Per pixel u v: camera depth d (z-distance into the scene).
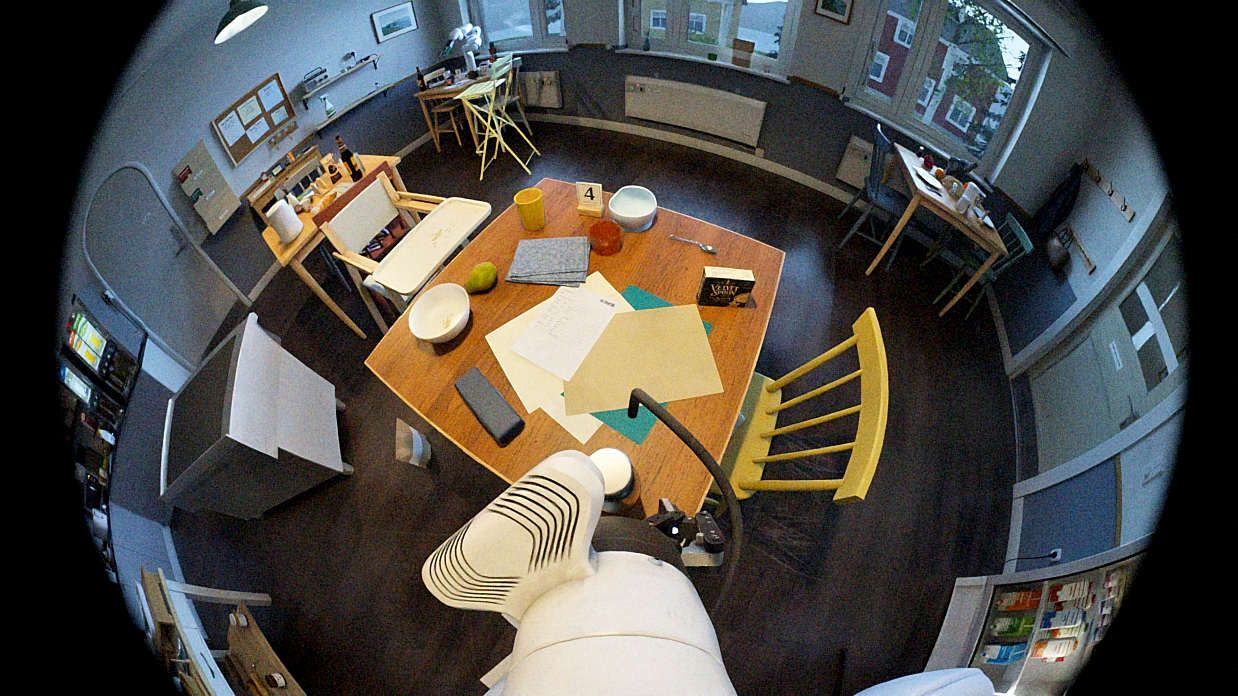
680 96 2.164
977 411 1.202
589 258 0.780
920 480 1.063
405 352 0.643
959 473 1.034
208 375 0.587
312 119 1.650
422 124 2.874
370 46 1.702
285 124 1.405
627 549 0.113
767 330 1.541
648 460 0.528
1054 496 0.495
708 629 0.075
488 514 0.097
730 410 0.572
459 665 0.723
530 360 0.627
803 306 1.622
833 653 0.703
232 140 0.967
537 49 2.343
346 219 0.856
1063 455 0.552
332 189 1.177
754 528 1.058
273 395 0.774
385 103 2.292
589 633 0.063
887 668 0.575
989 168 1.209
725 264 0.768
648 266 0.763
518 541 0.093
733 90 1.995
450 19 2.129
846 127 1.750
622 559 0.104
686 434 0.127
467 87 2.019
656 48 2.057
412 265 0.808
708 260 0.775
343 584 0.825
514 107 2.994
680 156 2.483
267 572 0.713
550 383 0.604
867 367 0.540
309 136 1.715
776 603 0.880
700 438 0.546
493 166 2.481
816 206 2.155
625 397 0.588
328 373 1.414
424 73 2.474
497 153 2.626
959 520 0.897
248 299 1.726
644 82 2.183
